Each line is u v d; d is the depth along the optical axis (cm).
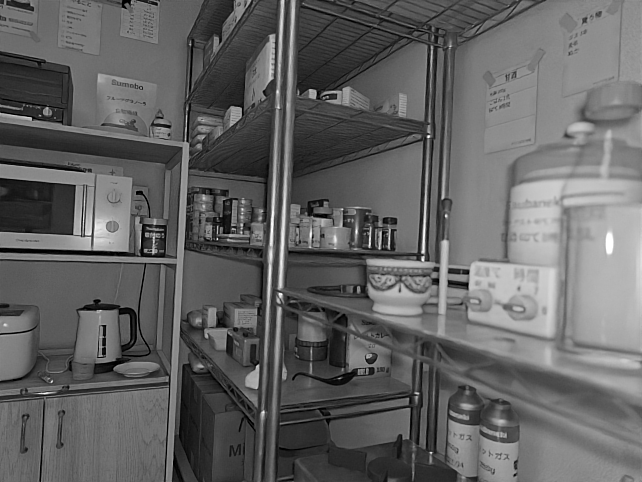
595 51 78.4
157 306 197.2
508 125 94.5
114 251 153.1
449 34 106.2
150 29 194.2
